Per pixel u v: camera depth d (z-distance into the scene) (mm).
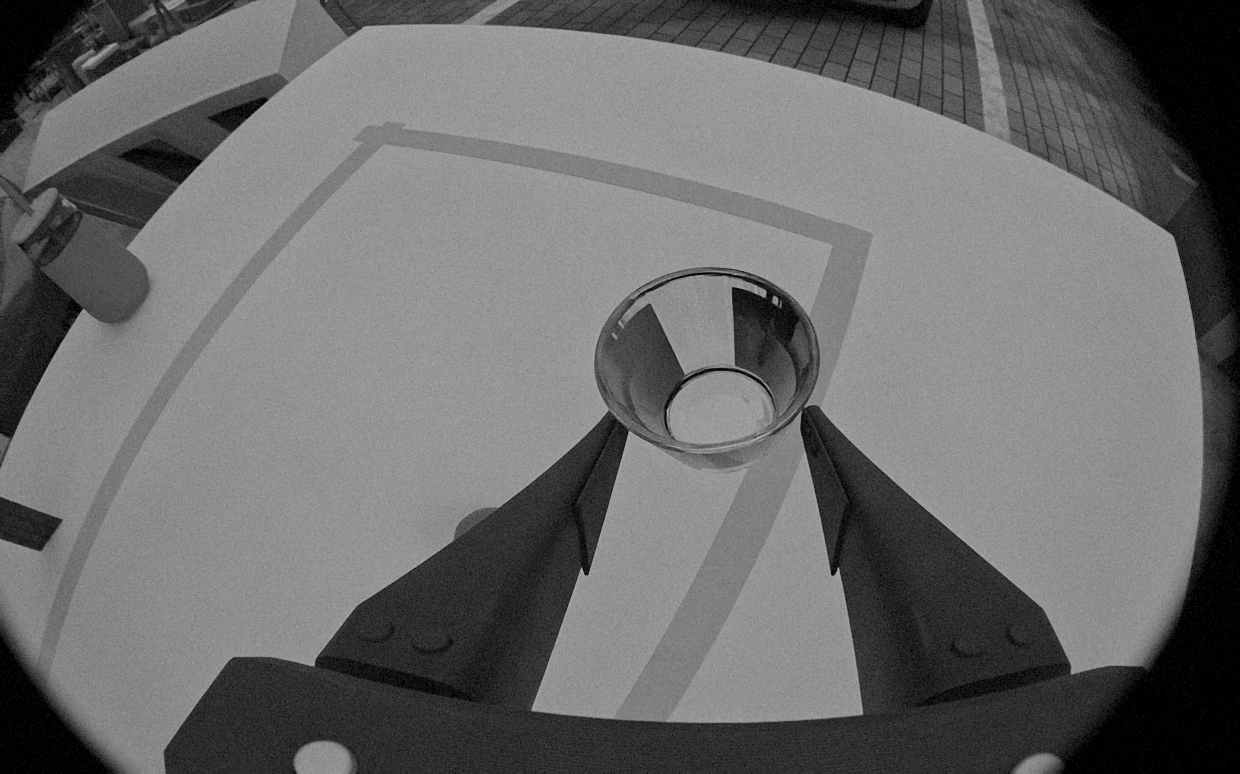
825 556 361
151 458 446
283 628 368
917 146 532
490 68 657
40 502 435
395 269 509
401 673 55
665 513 389
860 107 567
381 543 396
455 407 440
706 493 392
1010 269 449
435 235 523
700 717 319
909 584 62
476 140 583
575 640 353
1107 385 383
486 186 546
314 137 634
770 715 313
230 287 529
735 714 317
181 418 463
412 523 401
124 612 374
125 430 465
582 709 329
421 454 425
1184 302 407
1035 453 369
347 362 469
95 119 1072
